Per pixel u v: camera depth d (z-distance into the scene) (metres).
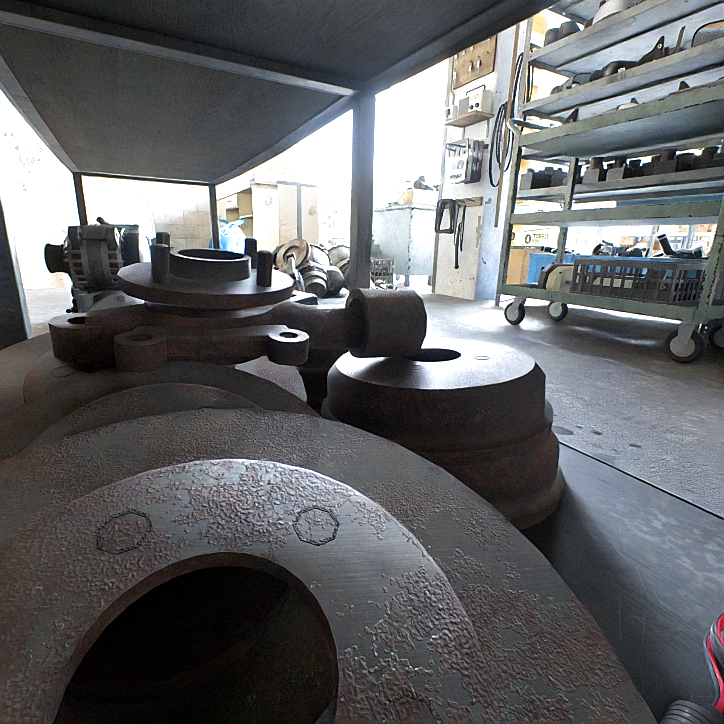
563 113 2.544
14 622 0.100
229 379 0.302
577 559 0.310
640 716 0.125
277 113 0.925
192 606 0.174
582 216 1.683
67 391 0.260
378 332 0.368
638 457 0.794
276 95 0.818
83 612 0.104
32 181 2.961
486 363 0.376
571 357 1.516
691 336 1.433
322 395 0.577
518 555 0.168
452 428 0.322
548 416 0.371
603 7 2.018
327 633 0.113
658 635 0.251
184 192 5.990
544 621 0.146
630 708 0.126
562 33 2.213
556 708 0.123
